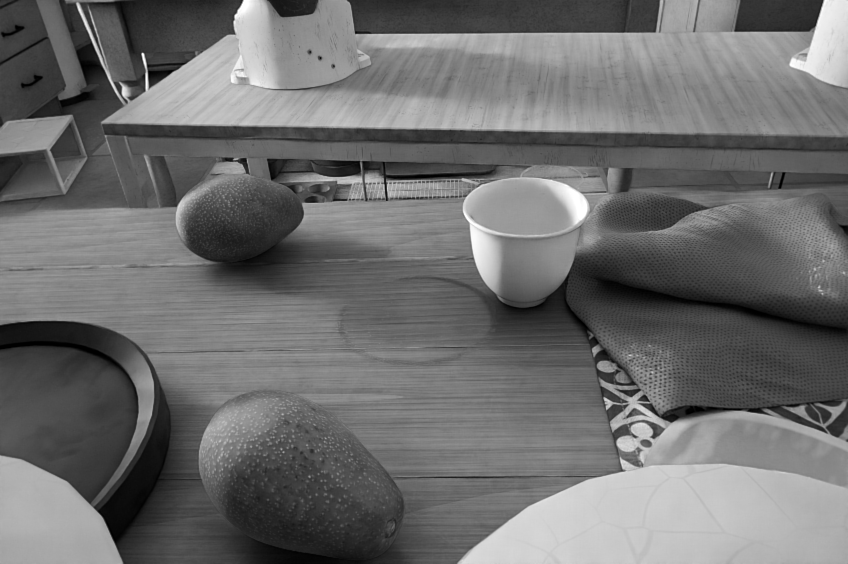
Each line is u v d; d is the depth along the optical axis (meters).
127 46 1.692
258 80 0.878
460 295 0.418
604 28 1.652
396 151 0.761
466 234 0.477
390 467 0.311
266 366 0.372
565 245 0.367
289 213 0.457
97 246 0.489
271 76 0.865
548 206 0.408
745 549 0.102
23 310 0.428
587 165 0.732
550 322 0.391
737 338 0.356
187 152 0.808
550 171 2.248
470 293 0.419
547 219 0.412
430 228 0.486
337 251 0.467
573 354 0.368
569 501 0.115
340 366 0.369
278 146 0.783
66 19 3.933
